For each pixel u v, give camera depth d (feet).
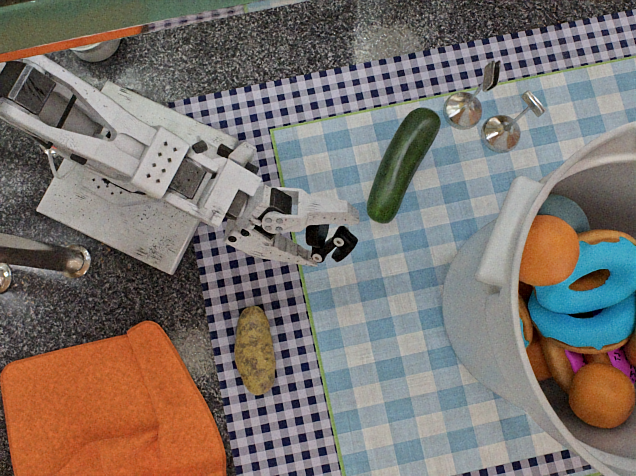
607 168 1.340
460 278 1.600
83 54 1.973
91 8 0.166
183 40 2.049
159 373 1.846
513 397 1.351
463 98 1.948
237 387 1.856
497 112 1.994
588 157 1.263
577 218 1.387
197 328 1.891
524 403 1.151
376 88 2.013
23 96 1.098
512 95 2.004
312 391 1.855
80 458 1.776
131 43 2.048
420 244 1.924
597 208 1.675
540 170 1.961
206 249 1.927
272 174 1.968
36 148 1.989
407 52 2.038
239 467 1.818
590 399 1.396
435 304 1.892
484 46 2.035
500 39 2.039
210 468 1.782
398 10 2.063
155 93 2.018
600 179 1.441
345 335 1.878
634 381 1.583
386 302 1.894
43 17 0.165
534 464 1.811
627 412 1.381
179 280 1.916
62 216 1.894
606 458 1.183
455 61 2.027
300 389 1.856
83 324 1.895
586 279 1.462
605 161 1.287
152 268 1.922
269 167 1.972
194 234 1.935
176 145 1.294
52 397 1.854
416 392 1.849
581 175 1.373
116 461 1.751
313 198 1.462
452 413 1.838
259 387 1.768
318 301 1.896
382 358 1.866
